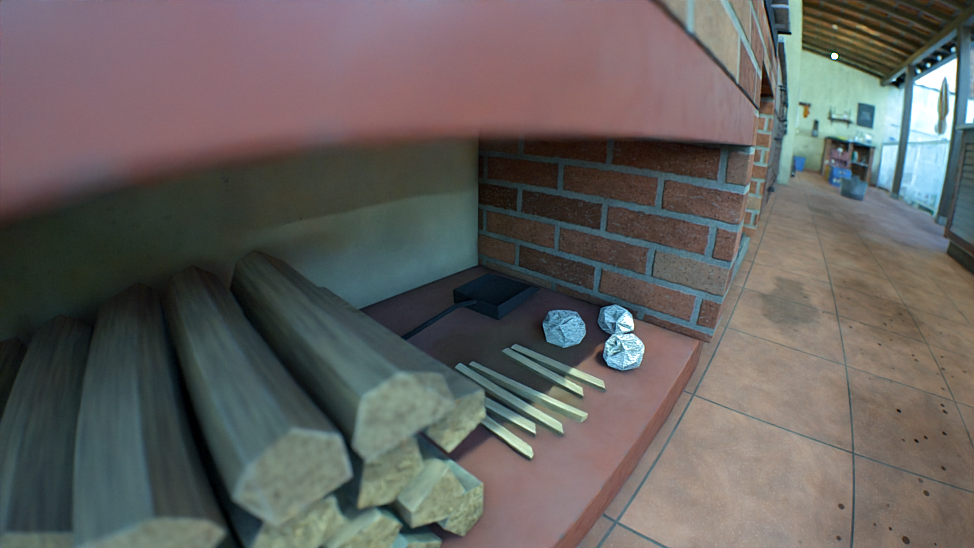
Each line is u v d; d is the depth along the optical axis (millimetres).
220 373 175
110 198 351
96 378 155
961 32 1891
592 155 677
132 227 383
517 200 821
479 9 69
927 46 2900
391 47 58
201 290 265
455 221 858
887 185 5550
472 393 265
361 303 719
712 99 235
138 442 118
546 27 86
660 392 501
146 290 273
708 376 682
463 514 298
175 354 285
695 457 496
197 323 221
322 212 612
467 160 837
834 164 5263
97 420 126
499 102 81
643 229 649
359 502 199
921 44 3190
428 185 773
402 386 195
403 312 715
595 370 555
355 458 206
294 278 319
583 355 592
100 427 122
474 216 900
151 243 409
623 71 122
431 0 60
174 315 249
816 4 4251
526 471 381
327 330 231
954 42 2384
